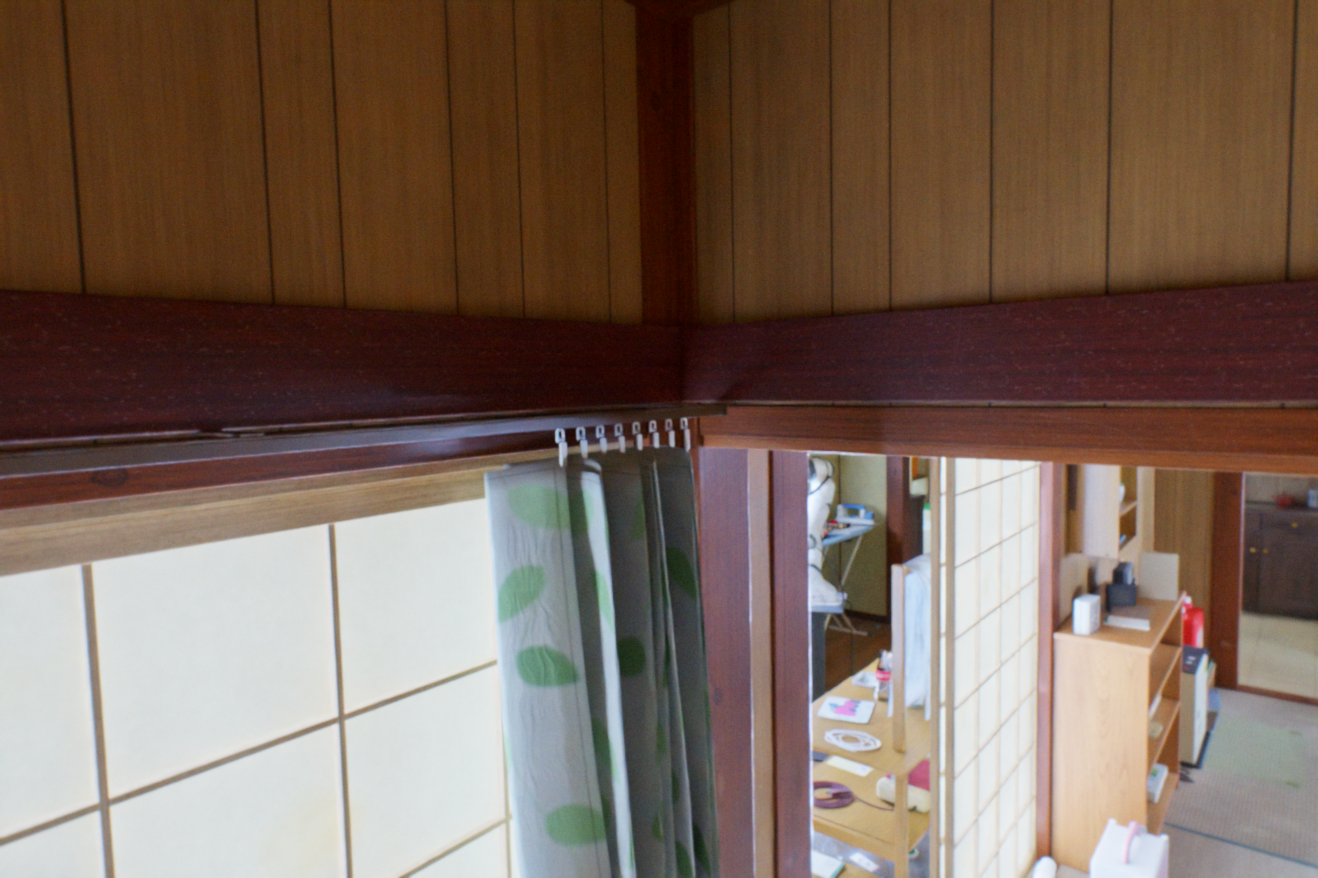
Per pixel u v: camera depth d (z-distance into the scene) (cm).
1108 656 281.6
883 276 97.6
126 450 55.6
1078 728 289.6
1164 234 78.8
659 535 91.1
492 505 89.6
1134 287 80.7
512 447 94.5
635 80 110.0
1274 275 73.5
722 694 123.4
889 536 579.0
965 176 90.6
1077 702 289.2
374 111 80.1
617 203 107.9
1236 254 75.2
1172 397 77.4
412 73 83.3
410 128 83.3
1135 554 426.7
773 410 108.5
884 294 97.7
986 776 254.4
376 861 87.9
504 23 92.3
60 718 65.3
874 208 97.8
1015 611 274.1
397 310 82.7
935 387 92.2
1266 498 613.6
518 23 93.9
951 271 92.3
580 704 88.6
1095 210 82.5
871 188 97.8
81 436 60.1
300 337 72.7
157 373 63.9
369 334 78.0
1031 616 289.9
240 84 70.2
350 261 78.6
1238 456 76.4
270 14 72.0
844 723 261.3
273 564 78.3
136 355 62.7
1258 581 587.5
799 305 105.3
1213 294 74.8
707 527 119.1
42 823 63.6
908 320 93.7
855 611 601.3
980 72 88.8
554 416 86.7
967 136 90.1
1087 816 289.7
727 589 123.6
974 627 241.3
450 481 92.2
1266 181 73.4
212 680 74.3
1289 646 519.8
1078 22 82.3
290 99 73.6
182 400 65.3
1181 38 76.8
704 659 97.8
